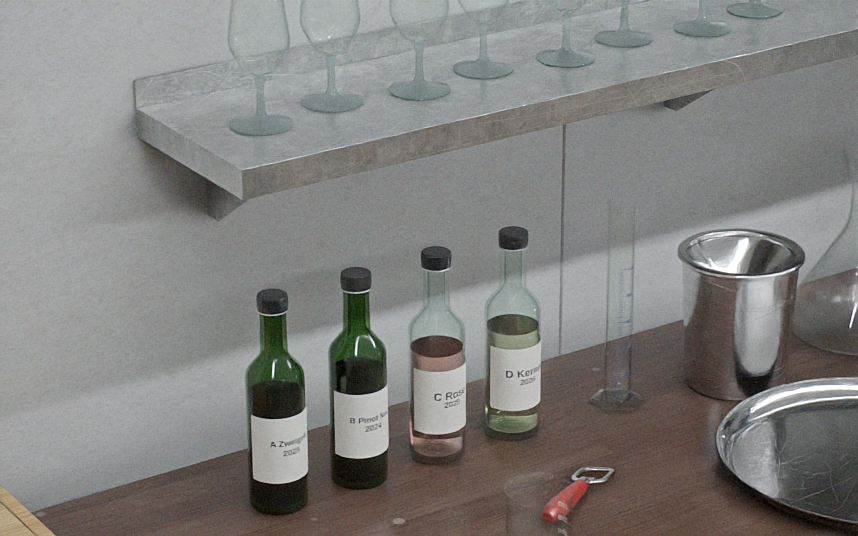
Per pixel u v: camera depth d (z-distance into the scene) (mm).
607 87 2635
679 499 2647
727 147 3082
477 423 2818
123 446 2715
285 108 2572
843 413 2835
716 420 2822
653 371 2944
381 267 2835
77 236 2591
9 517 2491
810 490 2662
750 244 2911
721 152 3080
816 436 2781
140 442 2726
